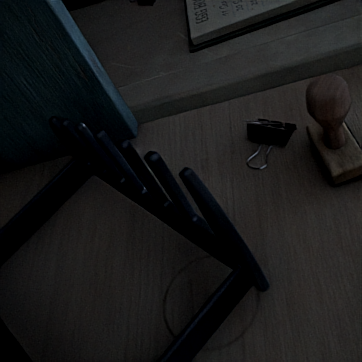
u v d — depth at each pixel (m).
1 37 0.342
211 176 0.365
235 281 0.279
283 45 0.429
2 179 0.462
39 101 0.391
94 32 0.575
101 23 0.583
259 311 0.285
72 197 0.409
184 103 0.451
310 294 0.280
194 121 0.410
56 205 0.402
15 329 0.345
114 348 0.306
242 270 0.278
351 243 0.290
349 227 0.297
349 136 0.317
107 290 0.336
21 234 0.389
